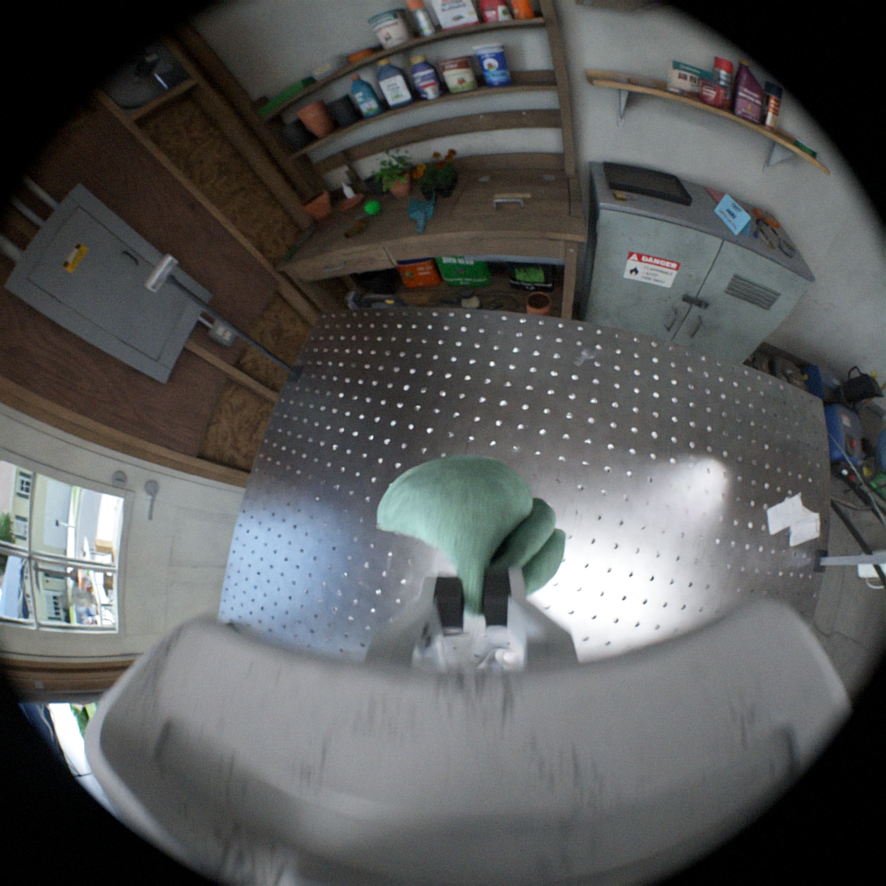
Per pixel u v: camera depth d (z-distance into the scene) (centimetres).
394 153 86.0
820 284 37.9
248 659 5.2
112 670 39.9
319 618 60.8
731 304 63.0
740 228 38.1
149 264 49.8
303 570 66.2
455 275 142.1
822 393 59.2
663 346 55.5
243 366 116.3
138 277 47.9
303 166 87.8
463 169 88.0
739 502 39.8
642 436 52.1
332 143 80.4
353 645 56.3
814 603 20.6
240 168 71.8
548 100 47.8
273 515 74.9
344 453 72.7
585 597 46.5
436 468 18.6
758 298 52.2
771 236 33.5
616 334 60.5
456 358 71.3
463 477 16.7
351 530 65.6
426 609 8.3
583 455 55.2
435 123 67.2
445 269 139.3
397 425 70.4
